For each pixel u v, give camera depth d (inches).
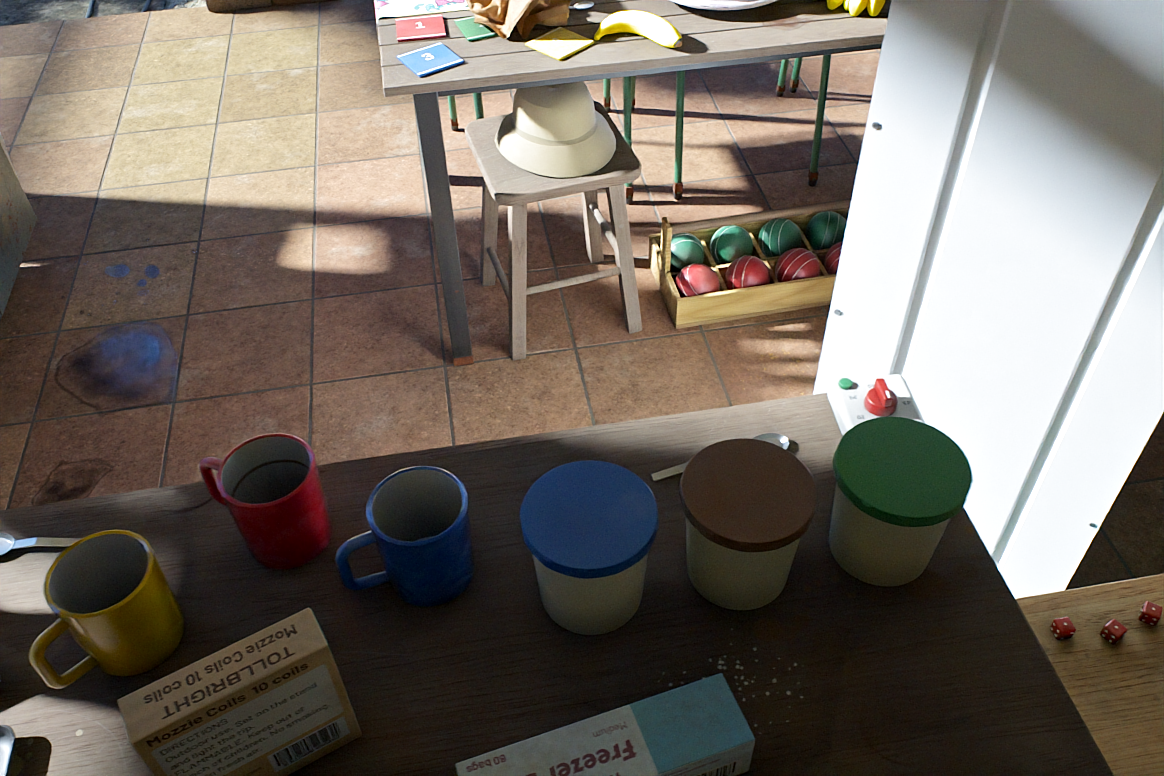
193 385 91.62
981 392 47.59
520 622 32.62
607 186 82.44
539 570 30.95
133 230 108.71
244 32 141.22
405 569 31.45
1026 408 47.25
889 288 45.60
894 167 41.54
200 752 26.33
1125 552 76.13
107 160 118.81
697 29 75.11
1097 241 40.43
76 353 95.08
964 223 42.06
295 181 114.54
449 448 38.00
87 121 125.16
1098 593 39.61
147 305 99.77
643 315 96.68
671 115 122.39
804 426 38.29
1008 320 44.41
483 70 71.58
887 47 38.34
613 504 30.53
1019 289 43.18
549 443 38.03
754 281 94.18
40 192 114.36
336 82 130.41
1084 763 28.86
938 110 39.24
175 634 31.96
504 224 107.64
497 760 27.33
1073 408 46.36
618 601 31.00
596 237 99.97
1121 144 37.53
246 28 142.04
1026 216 40.83
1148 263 40.25
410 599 32.82
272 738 27.65
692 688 28.67
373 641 32.28
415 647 32.08
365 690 31.08
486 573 33.99
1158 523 77.93
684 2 75.62
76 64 135.84
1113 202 39.12
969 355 46.43
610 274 90.17
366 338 95.45
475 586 33.64
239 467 33.73
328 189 113.20
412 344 94.68
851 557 32.84
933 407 49.28
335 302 99.33
